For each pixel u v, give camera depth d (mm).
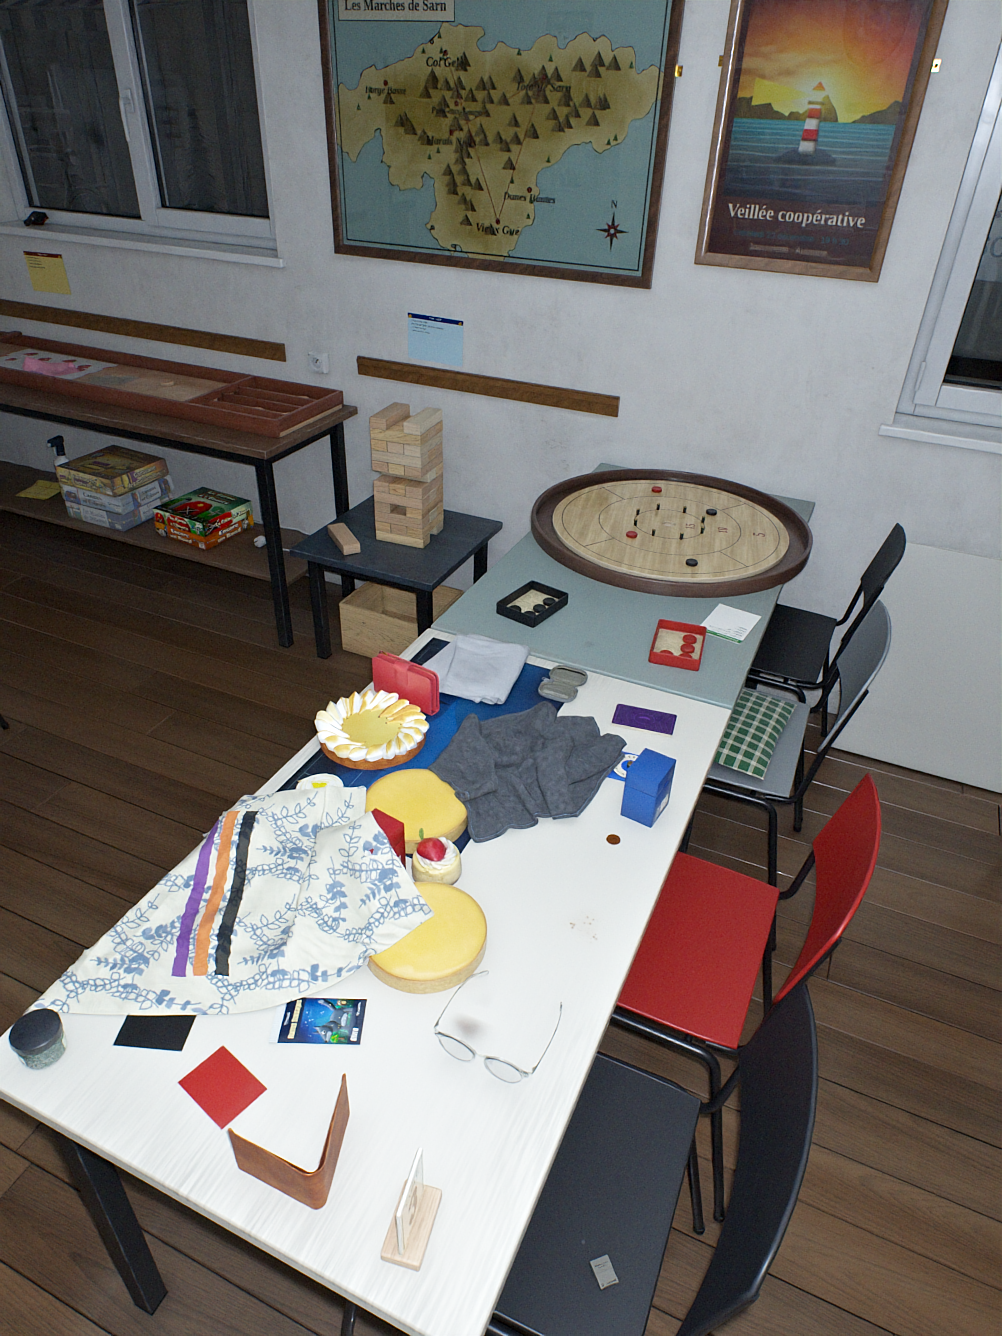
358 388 3181
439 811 1448
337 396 3144
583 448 2930
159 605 3503
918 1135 1801
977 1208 1685
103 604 3497
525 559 2298
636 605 2110
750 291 2478
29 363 3373
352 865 1278
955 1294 1562
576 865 1397
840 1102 1855
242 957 1224
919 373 2488
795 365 2526
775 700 2242
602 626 2022
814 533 2747
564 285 2687
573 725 1673
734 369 2602
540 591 2136
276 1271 1560
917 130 2144
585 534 2386
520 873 1379
